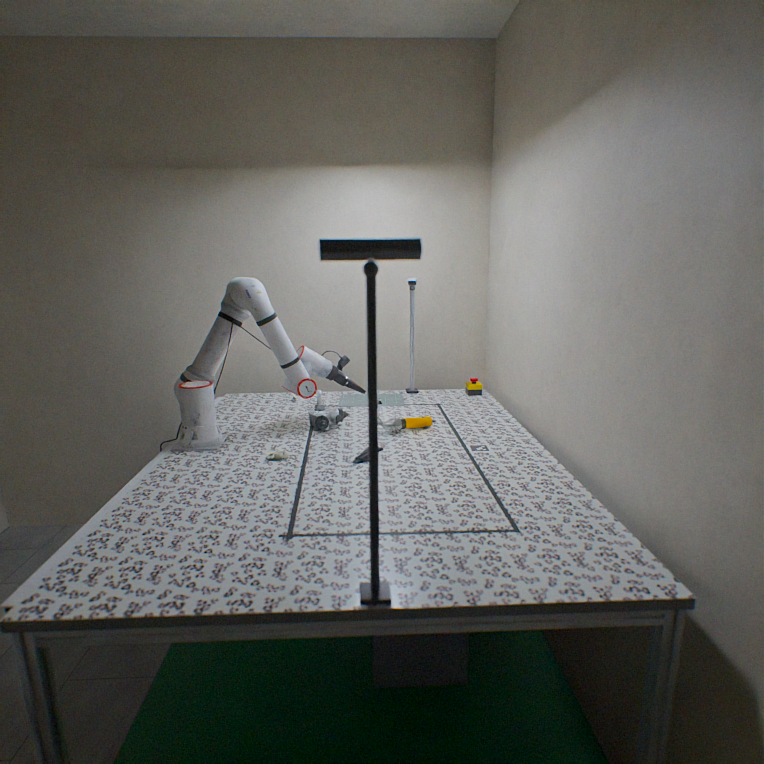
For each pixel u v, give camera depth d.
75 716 1.705
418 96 2.552
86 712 1.719
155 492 1.507
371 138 2.585
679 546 1.145
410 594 1.031
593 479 1.560
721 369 1.002
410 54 2.509
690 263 1.088
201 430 1.844
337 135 2.576
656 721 1.086
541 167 1.941
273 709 1.439
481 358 2.854
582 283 1.609
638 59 1.270
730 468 0.983
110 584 1.074
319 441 1.923
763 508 0.904
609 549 1.183
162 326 2.747
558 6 1.752
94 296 2.699
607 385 1.461
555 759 1.286
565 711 1.422
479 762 1.280
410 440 1.923
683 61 1.098
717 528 1.022
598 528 1.277
